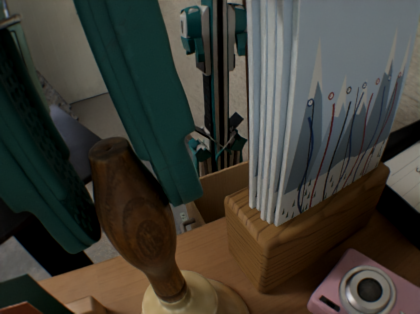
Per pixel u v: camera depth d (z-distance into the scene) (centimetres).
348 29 9.3
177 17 130.1
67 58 257.1
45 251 47.5
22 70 6.2
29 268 122.8
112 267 21.7
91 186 173.7
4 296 11.3
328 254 21.1
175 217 145.4
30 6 205.0
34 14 212.3
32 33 223.4
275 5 8.2
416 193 24.0
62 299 19.1
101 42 5.0
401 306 14.4
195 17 60.3
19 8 200.4
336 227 18.5
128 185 7.5
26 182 5.7
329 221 17.0
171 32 150.5
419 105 34.1
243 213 16.6
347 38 9.5
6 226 28.7
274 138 11.8
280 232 15.3
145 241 8.4
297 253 17.3
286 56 9.2
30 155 5.5
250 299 18.9
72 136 44.6
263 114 12.1
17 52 5.9
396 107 15.1
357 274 16.6
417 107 34.6
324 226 17.1
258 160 14.2
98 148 7.4
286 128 11.3
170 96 6.3
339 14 8.6
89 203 8.9
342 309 15.3
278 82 10.0
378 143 16.5
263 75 10.9
